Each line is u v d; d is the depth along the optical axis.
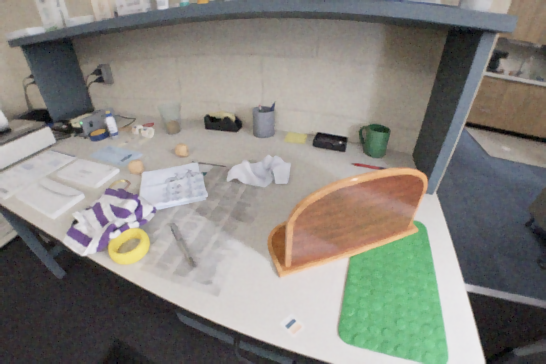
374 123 0.823
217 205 0.587
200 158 0.778
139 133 0.940
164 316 1.097
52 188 0.604
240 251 0.473
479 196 1.921
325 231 0.408
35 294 1.116
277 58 0.811
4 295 1.088
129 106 1.180
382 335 0.327
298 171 0.715
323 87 0.817
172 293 0.389
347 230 0.427
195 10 0.522
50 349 0.900
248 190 0.637
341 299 0.385
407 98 0.733
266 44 0.794
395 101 0.754
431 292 0.381
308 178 0.686
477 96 3.145
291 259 0.423
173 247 0.474
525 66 3.050
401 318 0.347
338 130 0.888
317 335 0.335
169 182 0.641
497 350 0.907
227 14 0.524
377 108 0.790
